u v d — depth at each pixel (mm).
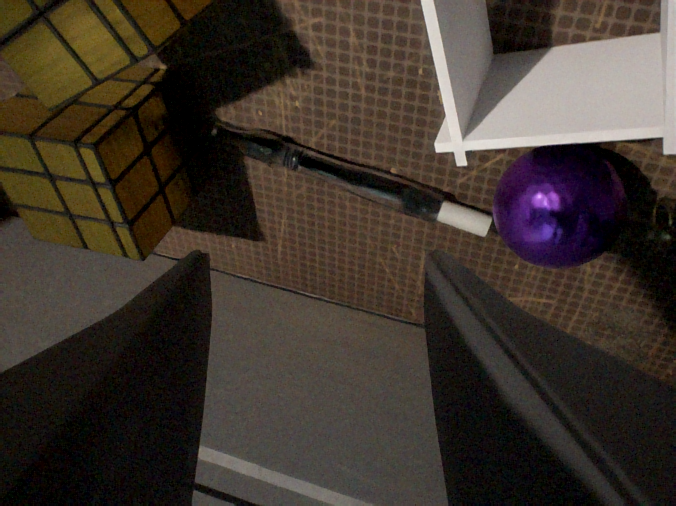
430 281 101
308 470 253
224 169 278
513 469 65
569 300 264
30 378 59
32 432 51
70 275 328
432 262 99
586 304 262
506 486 67
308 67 227
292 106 241
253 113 250
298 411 273
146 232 245
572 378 61
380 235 274
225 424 267
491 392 71
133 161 232
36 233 259
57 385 58
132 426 64
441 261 98
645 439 51
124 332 70
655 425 53
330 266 300
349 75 223
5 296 317
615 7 179
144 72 246
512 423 65
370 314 313
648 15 178
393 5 200
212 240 317
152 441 71
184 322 85
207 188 290
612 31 184
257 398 277
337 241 286
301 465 255
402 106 225
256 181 277
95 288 322
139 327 71
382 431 266
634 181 215
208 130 265
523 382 62
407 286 292
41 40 183
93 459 55
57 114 227
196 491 246
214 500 244
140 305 78
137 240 240
